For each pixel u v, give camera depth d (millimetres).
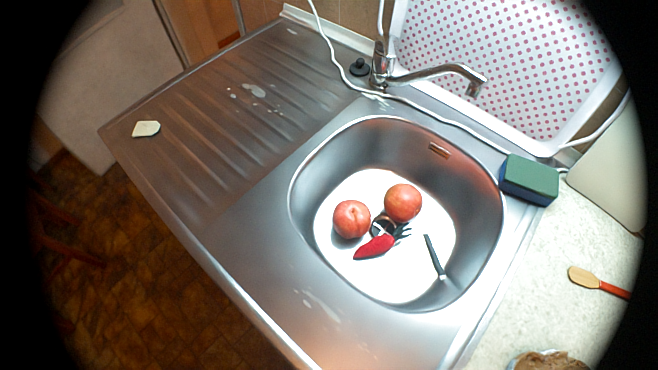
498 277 384
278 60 648
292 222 434
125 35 1252
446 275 521
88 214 1372
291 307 370
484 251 438
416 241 575
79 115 1229
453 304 370
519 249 404
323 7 659
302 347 345
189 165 495
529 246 406
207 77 620
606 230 416
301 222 536
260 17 852
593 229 418
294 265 399
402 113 553
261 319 359
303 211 552
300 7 709
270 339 346
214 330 1105
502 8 396
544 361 311
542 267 389
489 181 482
